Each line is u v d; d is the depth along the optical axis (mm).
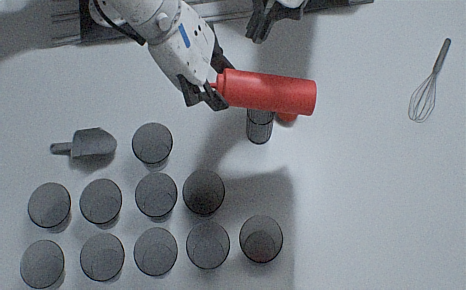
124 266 1340
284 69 1556
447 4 1646
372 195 1412
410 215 1392
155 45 898
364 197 1410
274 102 1005
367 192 1415
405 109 1508
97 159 1448
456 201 1406
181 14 889
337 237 1369
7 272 1333
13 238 1365
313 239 1367
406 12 1634
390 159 1451
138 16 855
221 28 1608
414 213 1394
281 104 1007
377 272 1336
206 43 956
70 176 1429
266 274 1334
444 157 1453
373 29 1609
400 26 1614
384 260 1347
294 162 1447
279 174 1433
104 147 1436
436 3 1647
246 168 1440
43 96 1520
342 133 1479
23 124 1486
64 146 1440
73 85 1533
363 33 1604
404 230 1377
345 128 1485
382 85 1537
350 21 1620
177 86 947
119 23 1571
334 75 1549
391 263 1344
